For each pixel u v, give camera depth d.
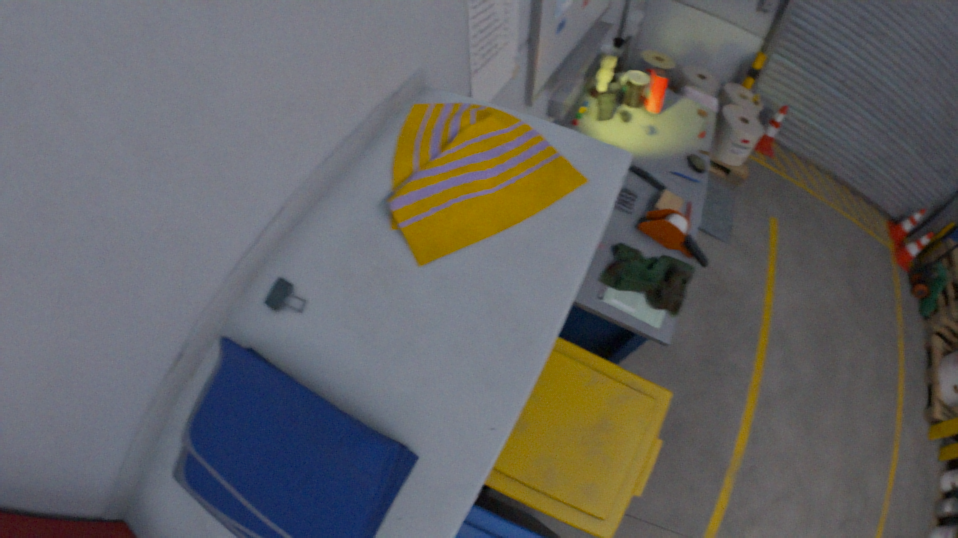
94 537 0.165
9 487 0.092
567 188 0.406
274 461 0.254
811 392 1.774
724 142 2.310
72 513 0.163
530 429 0.951
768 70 2.314
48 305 0.145
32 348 0.133
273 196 0.348
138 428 0.255
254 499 0.238
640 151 1.350
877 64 1.561
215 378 0.283
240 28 0.217
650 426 0.959
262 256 0.362
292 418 0.267
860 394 1.721
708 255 2.227
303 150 0.359
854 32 1.527
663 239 1.126
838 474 1.508
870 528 1.273
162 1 0.143
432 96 0.489
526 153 0.431
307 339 0.332
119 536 0.199
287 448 0.258
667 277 1.096
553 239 0.377
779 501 1.504
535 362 0.321
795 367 1.857
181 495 0.255
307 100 0.329
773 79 2.350
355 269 0.365
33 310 0.131
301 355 0.325
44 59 0.083
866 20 1.370
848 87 1.910
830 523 1.371
